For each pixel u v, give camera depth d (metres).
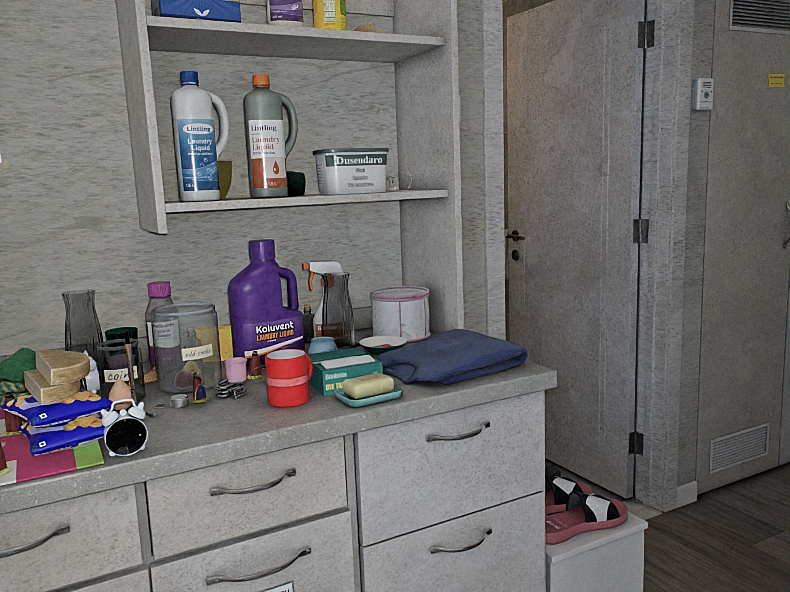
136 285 1.648
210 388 1.425
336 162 1.596
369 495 1.301
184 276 1.698
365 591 1.326
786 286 2.869
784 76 2.680
